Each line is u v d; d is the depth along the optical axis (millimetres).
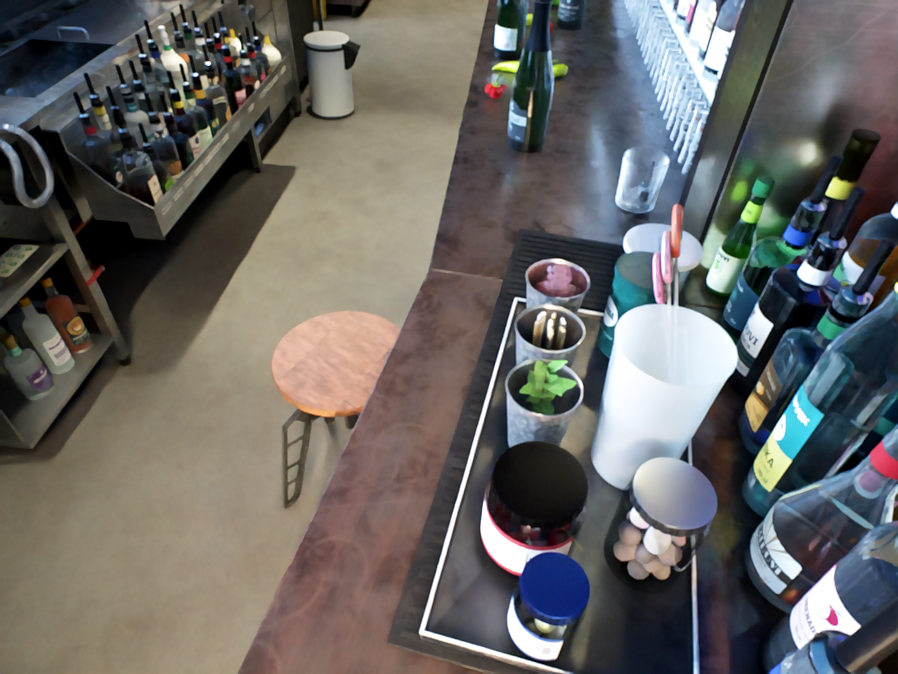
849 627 452
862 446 683
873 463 493
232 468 1897
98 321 2046
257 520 1772
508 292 939
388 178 3226
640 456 631
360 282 2584
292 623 579
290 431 2007
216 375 2178
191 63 2041
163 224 1869
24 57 2024
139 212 1820
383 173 3264
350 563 623
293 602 593
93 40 2030
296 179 3193
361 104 3900
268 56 2647
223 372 2189
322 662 555
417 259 2713
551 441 669
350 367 1523
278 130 3558
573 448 722
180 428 2004
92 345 2045
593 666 549
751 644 576
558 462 572
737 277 919
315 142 3502
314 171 3259
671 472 555
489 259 1009
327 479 1878
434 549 631
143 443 1956
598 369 818
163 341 2295
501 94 1472
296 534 1743
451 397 789
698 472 556
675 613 585
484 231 1069
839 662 259
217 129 2193
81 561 1668
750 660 566
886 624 233
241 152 3390
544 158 1272
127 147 1732
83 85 1808
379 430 747
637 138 1352
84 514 1770
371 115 3785
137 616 1567
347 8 5366
